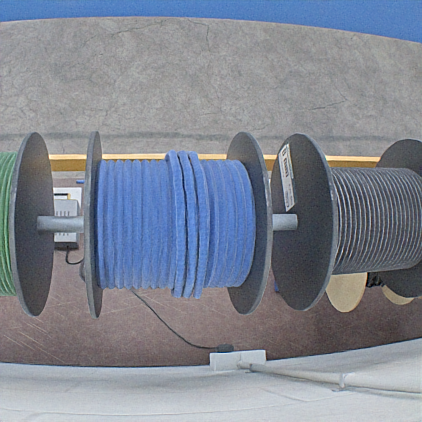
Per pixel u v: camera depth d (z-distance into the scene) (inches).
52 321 51.49
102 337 50.87
